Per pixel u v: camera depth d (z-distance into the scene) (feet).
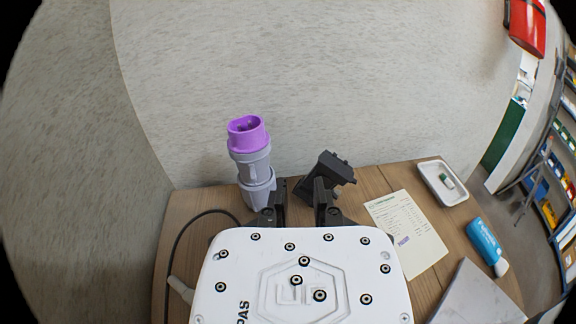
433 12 0.686
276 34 0.769
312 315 0.186
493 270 0.595
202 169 1.257
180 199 1.101
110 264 0.477
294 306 0.198
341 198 1.117
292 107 1.068
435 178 1.194
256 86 0.942
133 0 0.417
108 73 0.552
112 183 0.629
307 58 0.880
